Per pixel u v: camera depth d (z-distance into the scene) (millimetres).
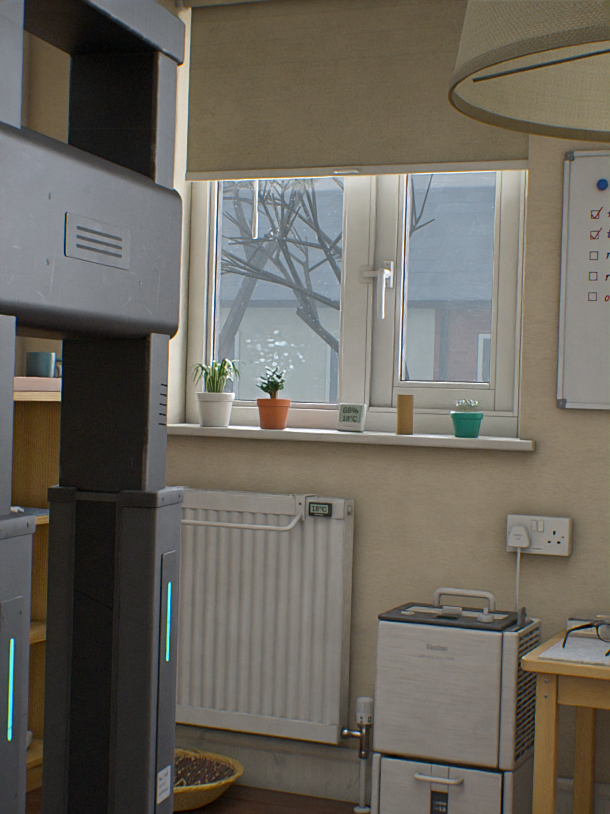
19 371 3865
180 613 3574
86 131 1443
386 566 3450
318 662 3419
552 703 2793
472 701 3072
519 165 3417
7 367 1131
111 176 1307
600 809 3228
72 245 1227
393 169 3545
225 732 3615
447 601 3388
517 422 3505
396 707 3142
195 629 3550
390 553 3446
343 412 3511
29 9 1277
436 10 3511
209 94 3761
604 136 1052
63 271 1214
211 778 3530
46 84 3839
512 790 3041
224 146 3743
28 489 3676
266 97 3694
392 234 3651
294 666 3446
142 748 1420
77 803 1439
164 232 1441
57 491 1441
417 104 3529
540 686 2803
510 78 1003
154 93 1424
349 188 3681
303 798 3491
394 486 3441
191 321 3866
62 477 1453
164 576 1439
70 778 1441
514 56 795
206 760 3579
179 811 3356
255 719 3483
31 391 3423
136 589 1421
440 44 3506
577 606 3263
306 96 3649
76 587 1438
